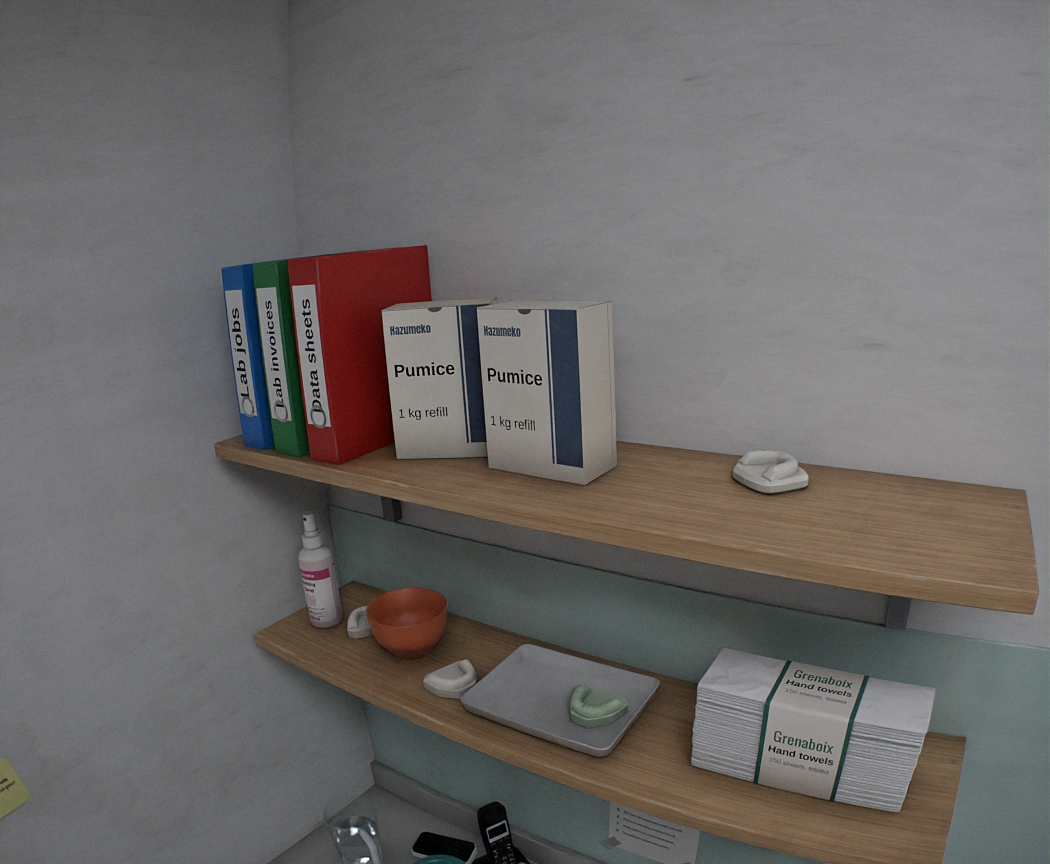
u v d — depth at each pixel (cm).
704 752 69.2
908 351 63.1
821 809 60.9
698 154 70.2
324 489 117.8
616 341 81.3
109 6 72.4
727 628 81.3
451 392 79.4
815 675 66.4
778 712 63.0
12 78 63.5
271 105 99.3
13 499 73.2
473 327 77.2
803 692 64.0
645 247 76.4
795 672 67.4
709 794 66.0
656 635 87.3
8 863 67.1
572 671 90.0
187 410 94.8
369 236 98.9
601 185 77.3
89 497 82.7
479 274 89.8
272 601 110.1
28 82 65.7
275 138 101.1
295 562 113.7
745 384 73.8
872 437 67.2
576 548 91.8
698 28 66.0
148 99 81.9
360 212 98.8
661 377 79.2
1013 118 50.6
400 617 100.8
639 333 79.4
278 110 100.6
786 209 66.6
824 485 65.2
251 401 88.6
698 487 67.5
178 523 94.9
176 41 83.1
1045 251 52.4
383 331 78.5
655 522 60.4
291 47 99.1
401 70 88.5
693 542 56.6
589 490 68.9
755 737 65.4
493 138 83.5
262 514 107.5
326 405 80.1
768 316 70.6
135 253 84.9
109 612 85.7
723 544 55.2
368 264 82.2
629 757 73.2
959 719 66.2
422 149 89.9
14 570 73.3
